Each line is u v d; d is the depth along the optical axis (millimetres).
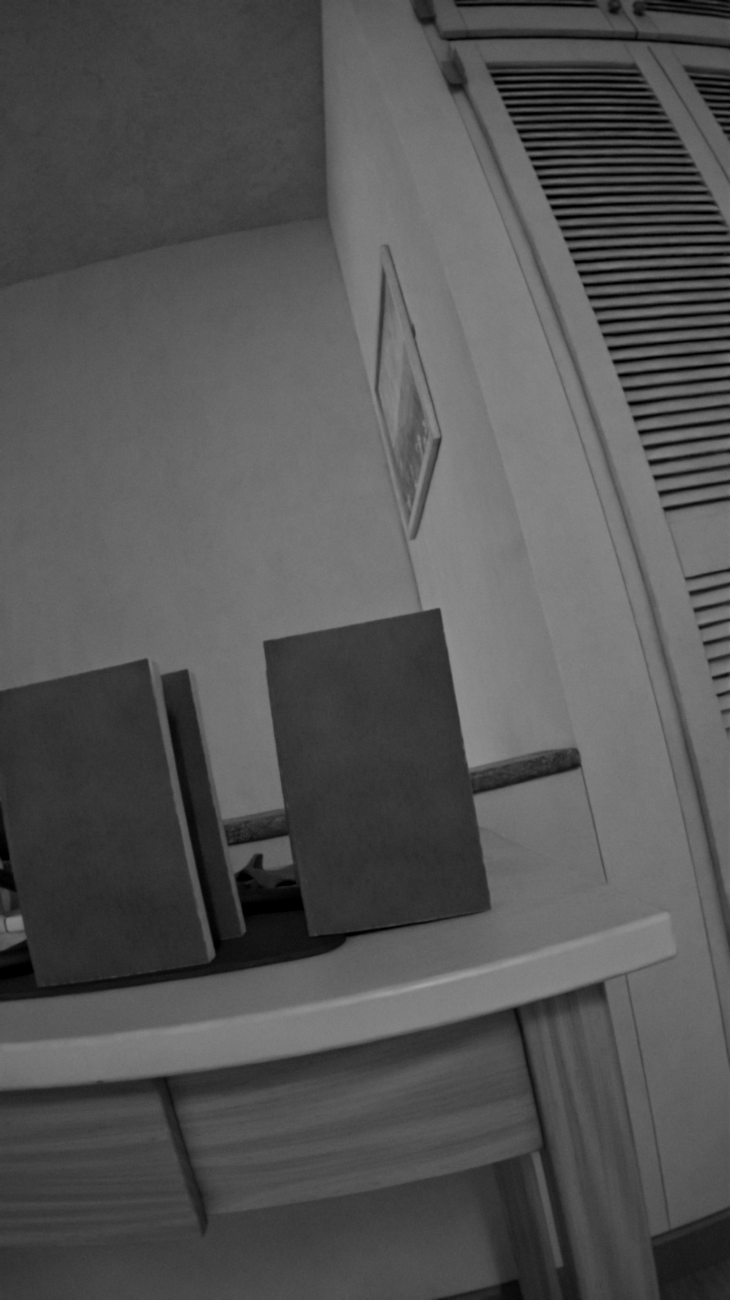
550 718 978
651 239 1034
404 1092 315
